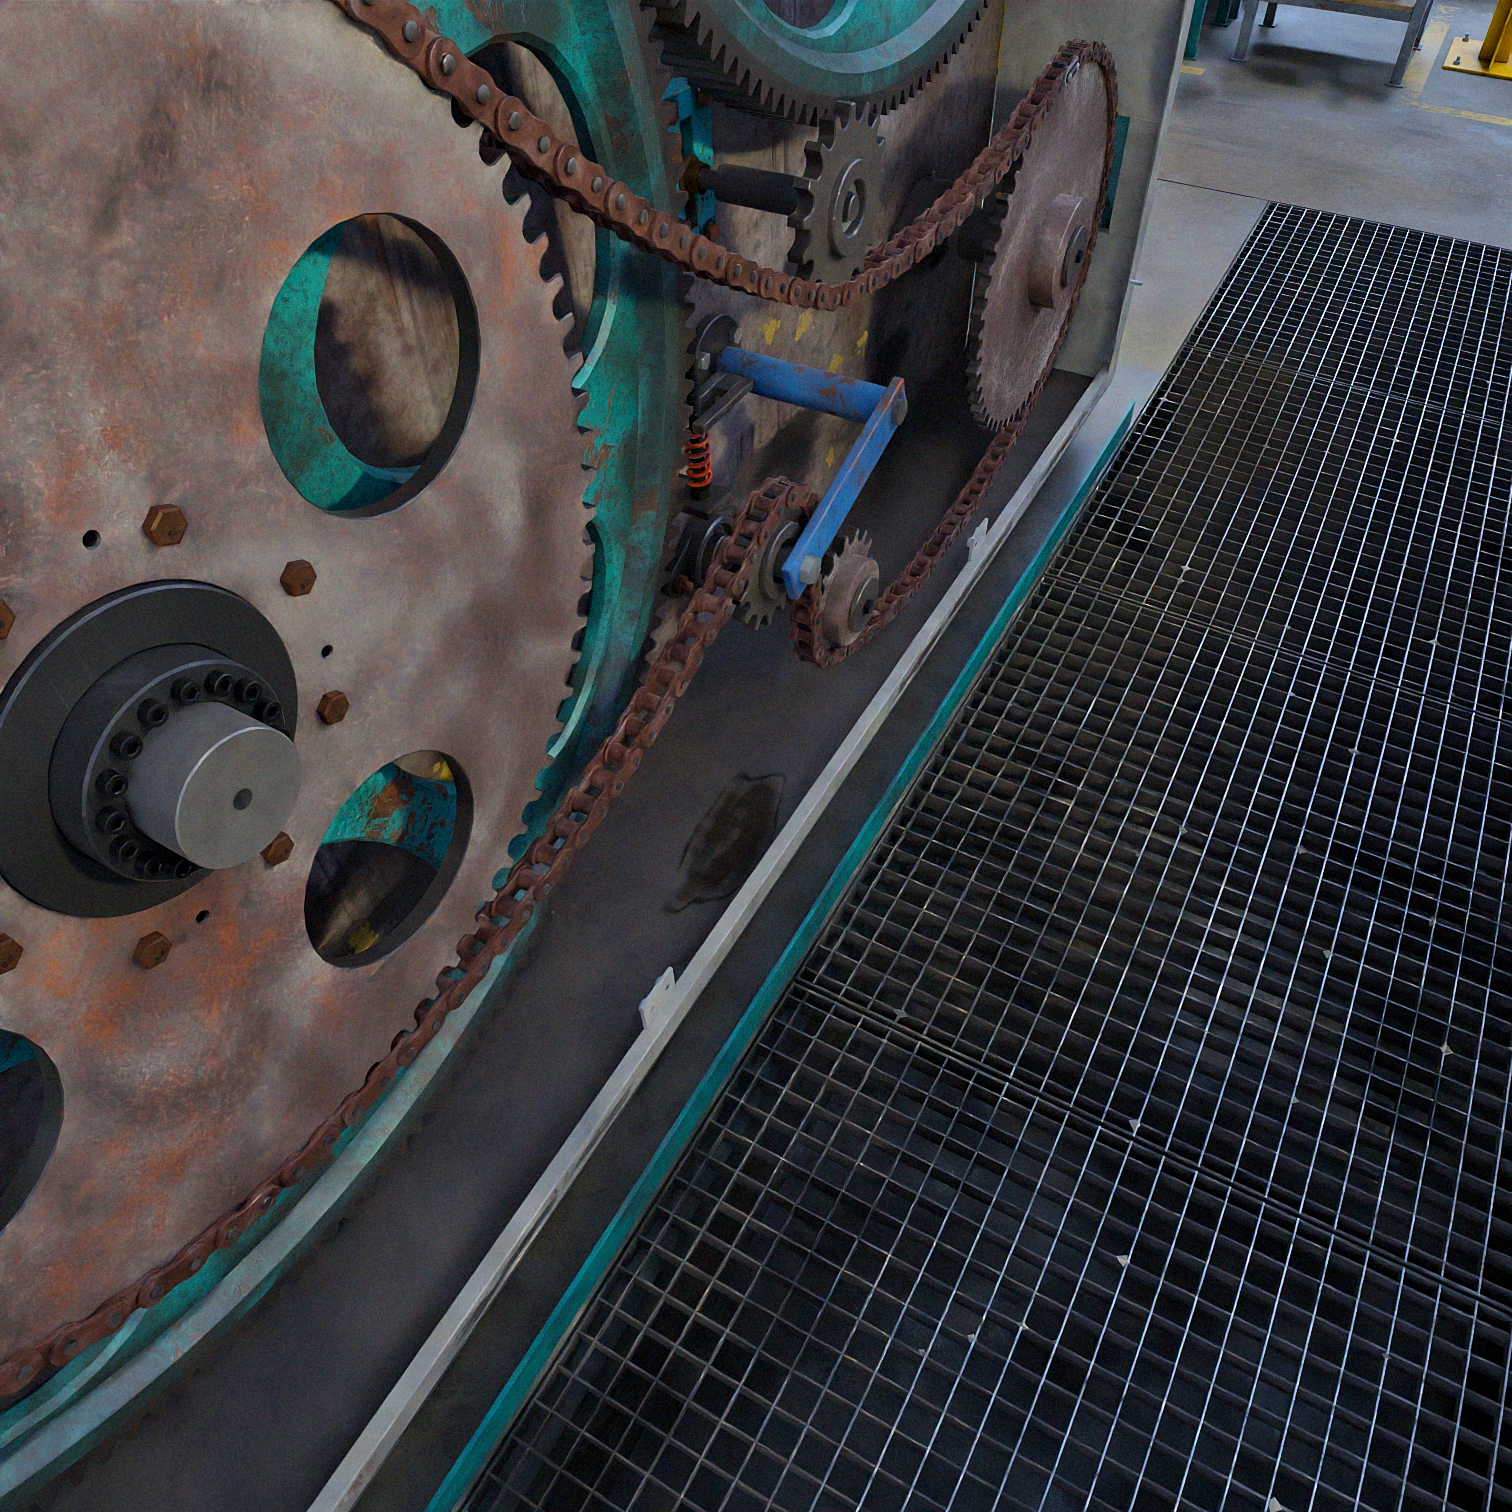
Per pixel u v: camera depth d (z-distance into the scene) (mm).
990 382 1759
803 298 1072
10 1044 684
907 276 1906
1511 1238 1206
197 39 481
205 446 564
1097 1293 1179
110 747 538
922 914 1495
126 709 539
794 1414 1638
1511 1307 1143
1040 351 1964
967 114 1881
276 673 654
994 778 1646
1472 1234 1777
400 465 1012
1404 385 2351
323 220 576
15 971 572
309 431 724
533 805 1151
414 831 985
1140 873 2276
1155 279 2691
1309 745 1695
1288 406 2312
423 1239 1134
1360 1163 1253
